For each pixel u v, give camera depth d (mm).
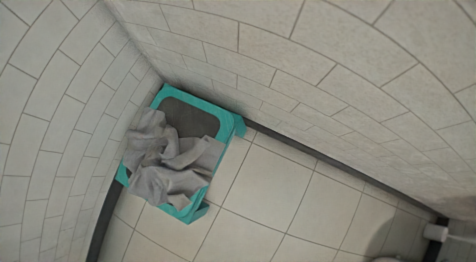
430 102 145
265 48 243
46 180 274
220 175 679
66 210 357
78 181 393
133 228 618
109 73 382
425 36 91
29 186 224
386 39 125
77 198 400
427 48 98
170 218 635
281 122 509
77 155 368
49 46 193
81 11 219
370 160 432
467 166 164
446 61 91
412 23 91
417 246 558
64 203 347
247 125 708
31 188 230
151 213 637
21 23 120
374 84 191
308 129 460
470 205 250
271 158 695
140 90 545
